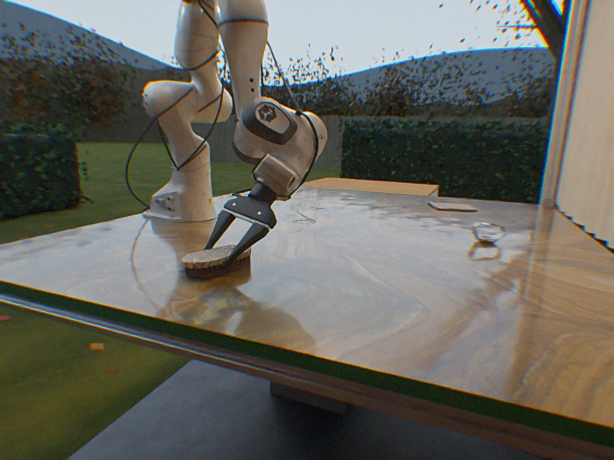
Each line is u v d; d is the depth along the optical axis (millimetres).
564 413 377
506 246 978
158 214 1191
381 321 556
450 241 1011
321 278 719
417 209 1464
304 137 787
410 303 620
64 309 635
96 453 1052
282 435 1135
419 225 1190
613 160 1043
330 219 1239
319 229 1101
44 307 666
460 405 410
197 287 660
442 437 1145
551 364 460
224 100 1150
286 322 545
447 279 733
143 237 963
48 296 628
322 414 1226
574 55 1495
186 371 1427
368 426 1180
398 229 1129
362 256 860
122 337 597
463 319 570
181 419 1187
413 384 425
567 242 1036
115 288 645
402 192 2187
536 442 400
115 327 609
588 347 501
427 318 570
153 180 9039
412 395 428
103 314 588
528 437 406
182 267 756
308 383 487
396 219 1269
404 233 1083
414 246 953
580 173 1366
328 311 583
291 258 831
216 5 814
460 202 1662
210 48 1035
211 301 606
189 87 1099
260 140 776
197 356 547
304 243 951
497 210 1492
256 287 667
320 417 1212
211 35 1017
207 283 679
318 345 487
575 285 721
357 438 1132
